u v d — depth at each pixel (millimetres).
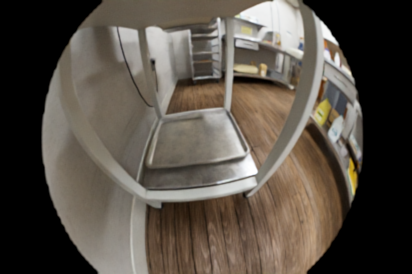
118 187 303
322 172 417
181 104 1251
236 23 1337
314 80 78
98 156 147
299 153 615
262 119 954
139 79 546
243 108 1109
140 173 495
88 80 146
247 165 388
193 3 166
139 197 311
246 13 1083
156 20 253
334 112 384
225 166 395
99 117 238
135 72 482
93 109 201
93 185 170
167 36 1166
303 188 415
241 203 464
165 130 553
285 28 1061
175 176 377
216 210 455
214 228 390
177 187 347
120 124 378
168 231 377
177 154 436
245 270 190
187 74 2187
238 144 452
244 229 364
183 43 1662
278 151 224
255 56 1913
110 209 213
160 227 388
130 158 439
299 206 346
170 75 1498
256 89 1594
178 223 412
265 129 847
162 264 233
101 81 219
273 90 1645
